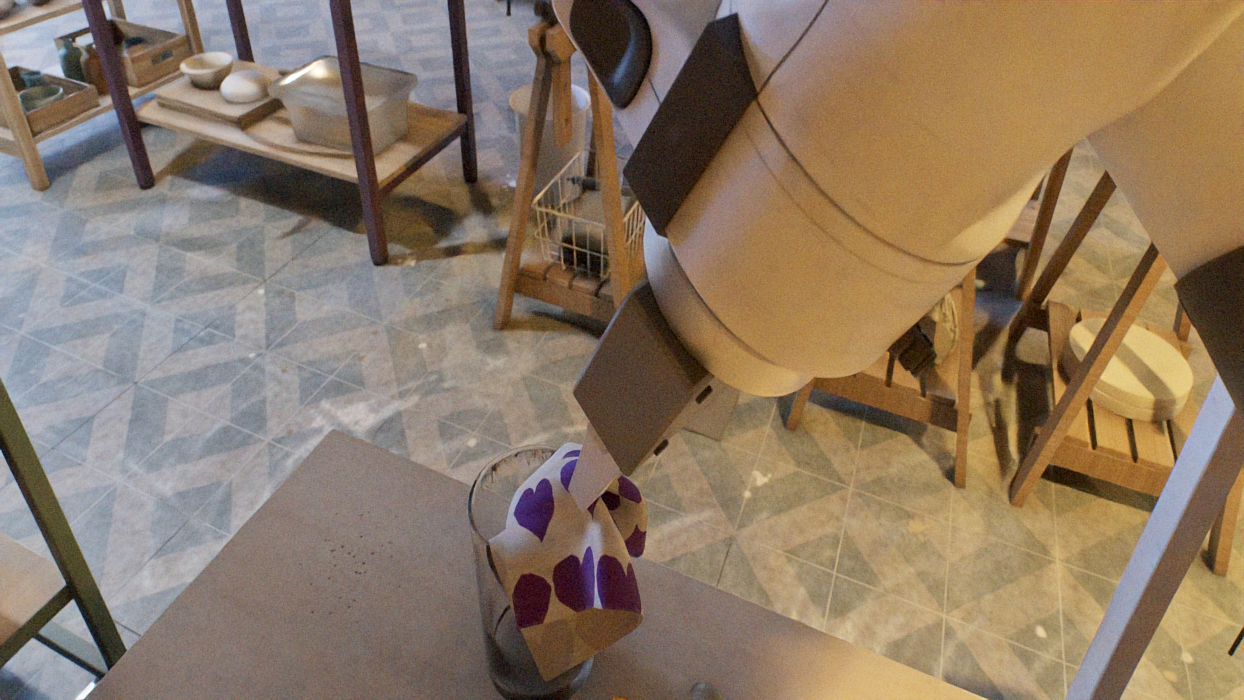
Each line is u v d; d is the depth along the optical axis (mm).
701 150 185
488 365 1989
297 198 2594
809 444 1811
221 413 1835
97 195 2573
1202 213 179
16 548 1128
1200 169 176
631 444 252
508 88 3342
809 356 200
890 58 150
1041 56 135
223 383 1912
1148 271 1431
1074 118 146
